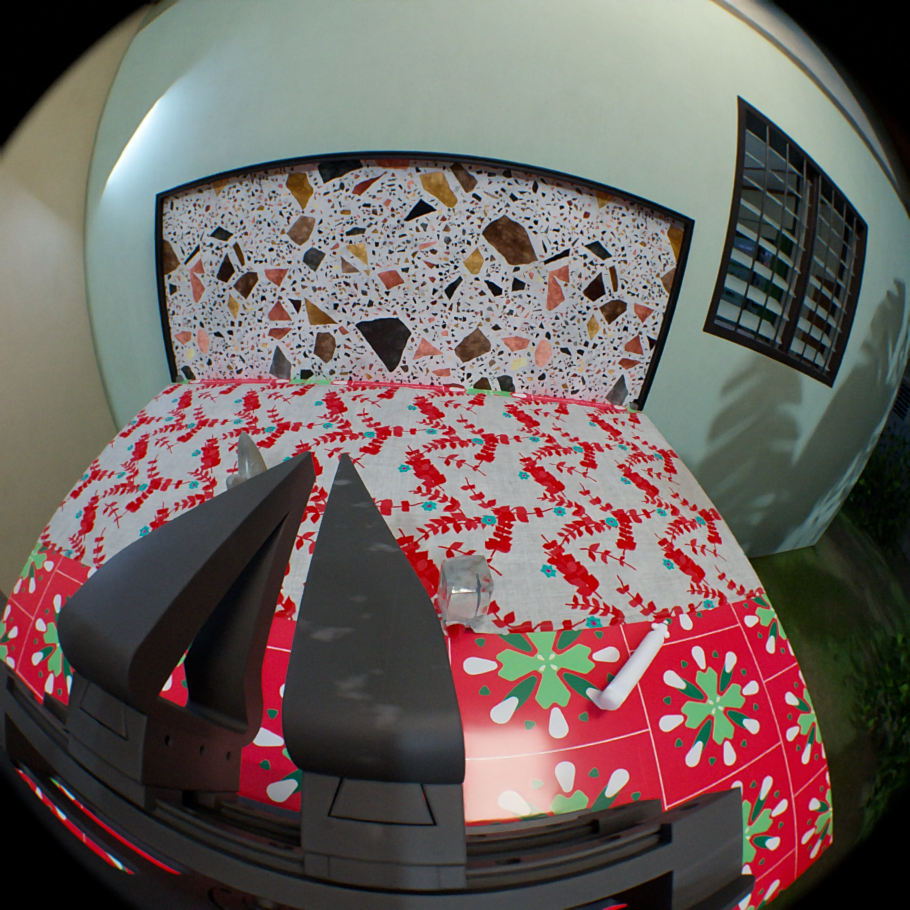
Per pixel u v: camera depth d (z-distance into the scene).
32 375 0.471
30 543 0.475
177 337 0.795
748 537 1.587
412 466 0.673
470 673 0.379
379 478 0.635
